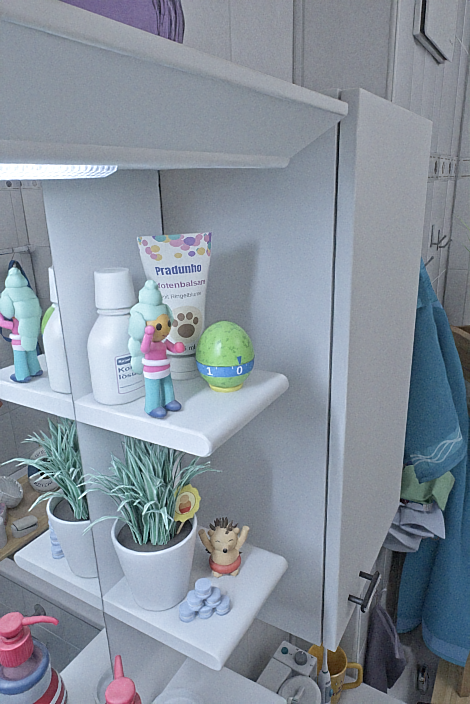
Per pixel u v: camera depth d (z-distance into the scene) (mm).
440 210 1255
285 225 502
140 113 222
